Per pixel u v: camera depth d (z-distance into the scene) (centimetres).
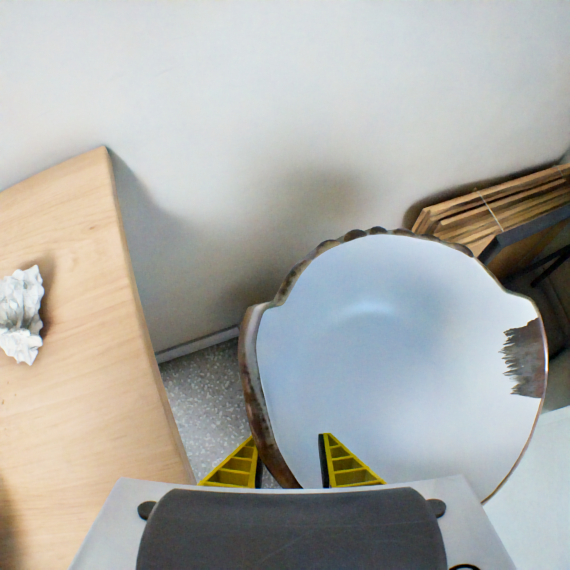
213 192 52.3
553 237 91.2
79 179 35.4
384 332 19.1
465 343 19.0
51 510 23.0
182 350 99.7
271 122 44.8
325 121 47.9
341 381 17.9
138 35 28.6
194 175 48.0
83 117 33.7
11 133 30.5
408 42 39.5
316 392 17.5
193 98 37.6
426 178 70.1
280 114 44.2
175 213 53.0
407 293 19.0
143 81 33.3
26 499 23.0
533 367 16.7
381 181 65.5
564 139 75.8
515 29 40.1
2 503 22.5
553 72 50.8
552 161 84.7
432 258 17.2
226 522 5.2
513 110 58.7
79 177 35.5
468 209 69.1
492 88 51.5
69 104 31.5
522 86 52.8
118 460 25.3
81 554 5.7
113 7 24.8
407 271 18.0
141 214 50.3
